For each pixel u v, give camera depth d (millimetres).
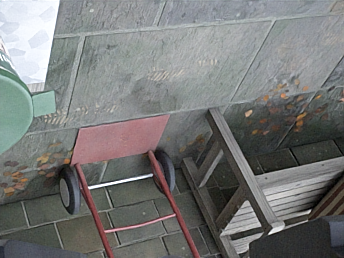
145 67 2253
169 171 2697
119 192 2864
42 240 2608
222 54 2380
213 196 3007
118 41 2072
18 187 2593
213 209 2845
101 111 2375
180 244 2787
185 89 2482
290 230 168
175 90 2459
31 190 2662
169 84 2407
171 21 2096
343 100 3150
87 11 1897
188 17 2114
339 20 2511
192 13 2105
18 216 2642
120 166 2800
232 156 2560
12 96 545
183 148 2896
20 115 572
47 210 2704
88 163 2664
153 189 2929
